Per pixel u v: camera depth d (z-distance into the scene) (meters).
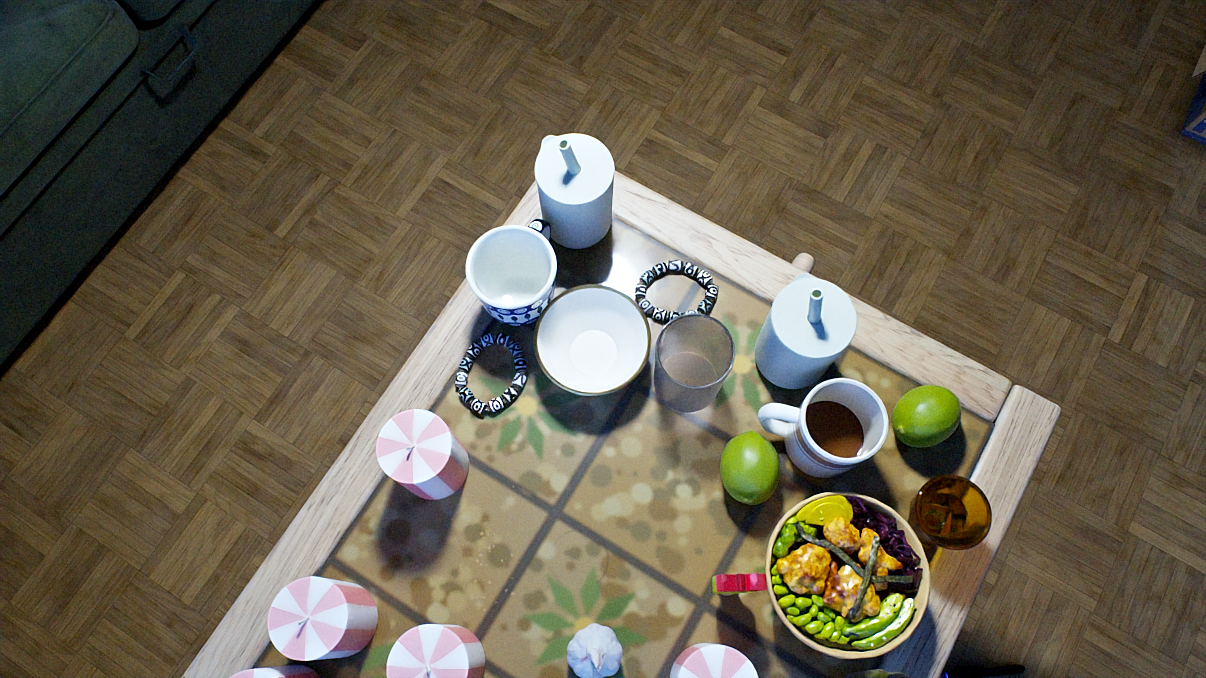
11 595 1.488
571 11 1.853
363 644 0.810
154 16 1.420
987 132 1.737
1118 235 1.659
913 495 0.858
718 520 0.854
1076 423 1.544
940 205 1.688
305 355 1.616
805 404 0.789
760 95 1.776
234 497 1.534
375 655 0.820
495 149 1.749
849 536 0.771
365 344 1.621
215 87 1.654
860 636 0.763
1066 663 1.418
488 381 0.905
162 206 1.723
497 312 0.855
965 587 0.828
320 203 1.718
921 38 1.812
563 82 1.796
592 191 0.838
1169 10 1.822
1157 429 1.538
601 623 0.825
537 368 0.908
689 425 0.885
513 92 1.791
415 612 0.832
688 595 0.832
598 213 0.872
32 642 1.462
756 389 0.896
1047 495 1.505
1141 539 1.478
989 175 1.706
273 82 1.811
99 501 1.537
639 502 0.861
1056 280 1.633
